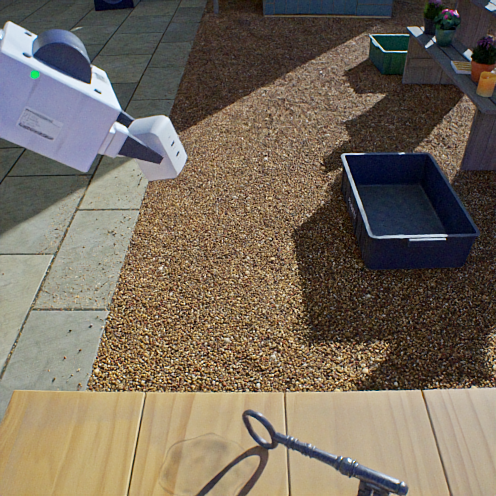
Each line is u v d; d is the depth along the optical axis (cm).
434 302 173.9
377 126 281.4
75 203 222.3
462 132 277.1
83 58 34.6
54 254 194.9
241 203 221.5
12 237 203.4
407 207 217.1
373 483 45.0
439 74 327.7
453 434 53.4
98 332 163.5
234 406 56.5
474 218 212.2
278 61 366.4
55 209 218.8
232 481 49.7
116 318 168.9
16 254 195.0
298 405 56.6
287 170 244.2
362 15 465.2
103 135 35.7
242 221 210.8
